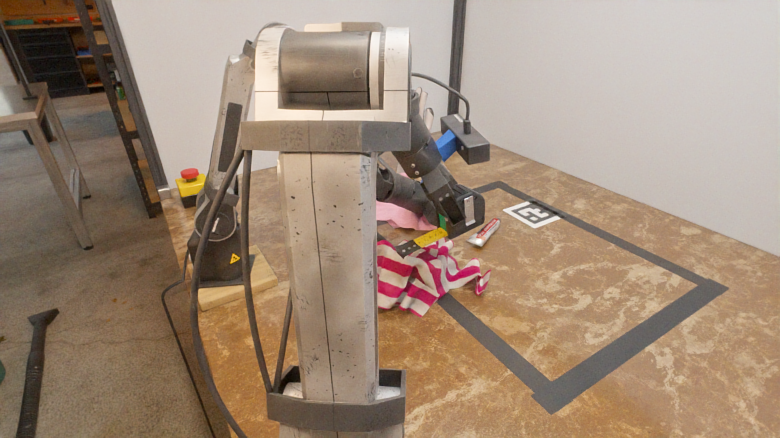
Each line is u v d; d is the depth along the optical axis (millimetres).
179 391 1514
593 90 1026
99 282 2080
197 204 682
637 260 794
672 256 804
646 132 945
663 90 891
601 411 516
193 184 992
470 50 1344
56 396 1501
